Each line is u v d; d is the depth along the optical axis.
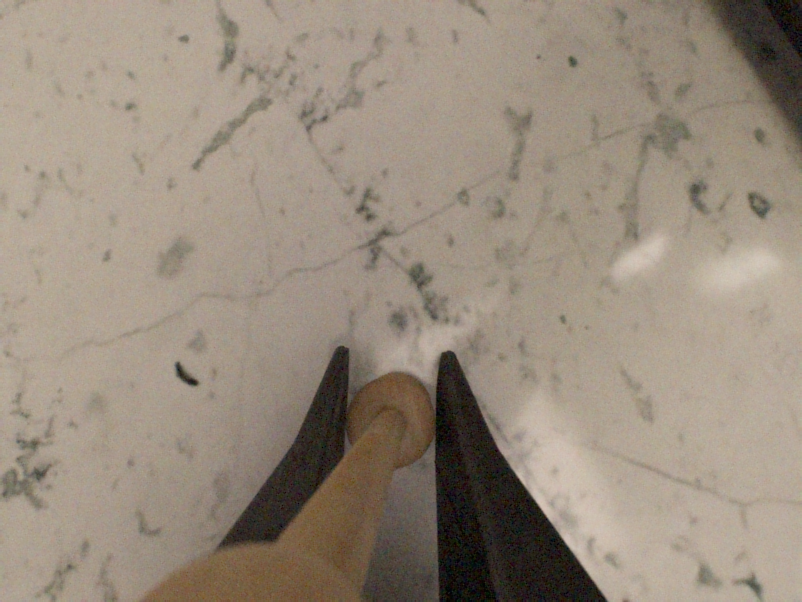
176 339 0.124
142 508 0.118
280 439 0.120
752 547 0.112
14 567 0.118
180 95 0.135
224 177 0.130
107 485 0.120
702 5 0.132
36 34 0.139
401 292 0.124
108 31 0.138
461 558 0.077
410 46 0.134
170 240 0.128
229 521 0.117
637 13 0.133
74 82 0.136
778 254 0.122
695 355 0.119
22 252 0.129
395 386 0.095
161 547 0.117
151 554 0.117
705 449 0.115
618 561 0.113
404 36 0.135
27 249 0.129
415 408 0.094
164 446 0.120
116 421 0.122
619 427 0.117
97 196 0.131
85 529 0.118
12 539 0.119
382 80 0.133
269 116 0.133
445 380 0.093
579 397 0.118
